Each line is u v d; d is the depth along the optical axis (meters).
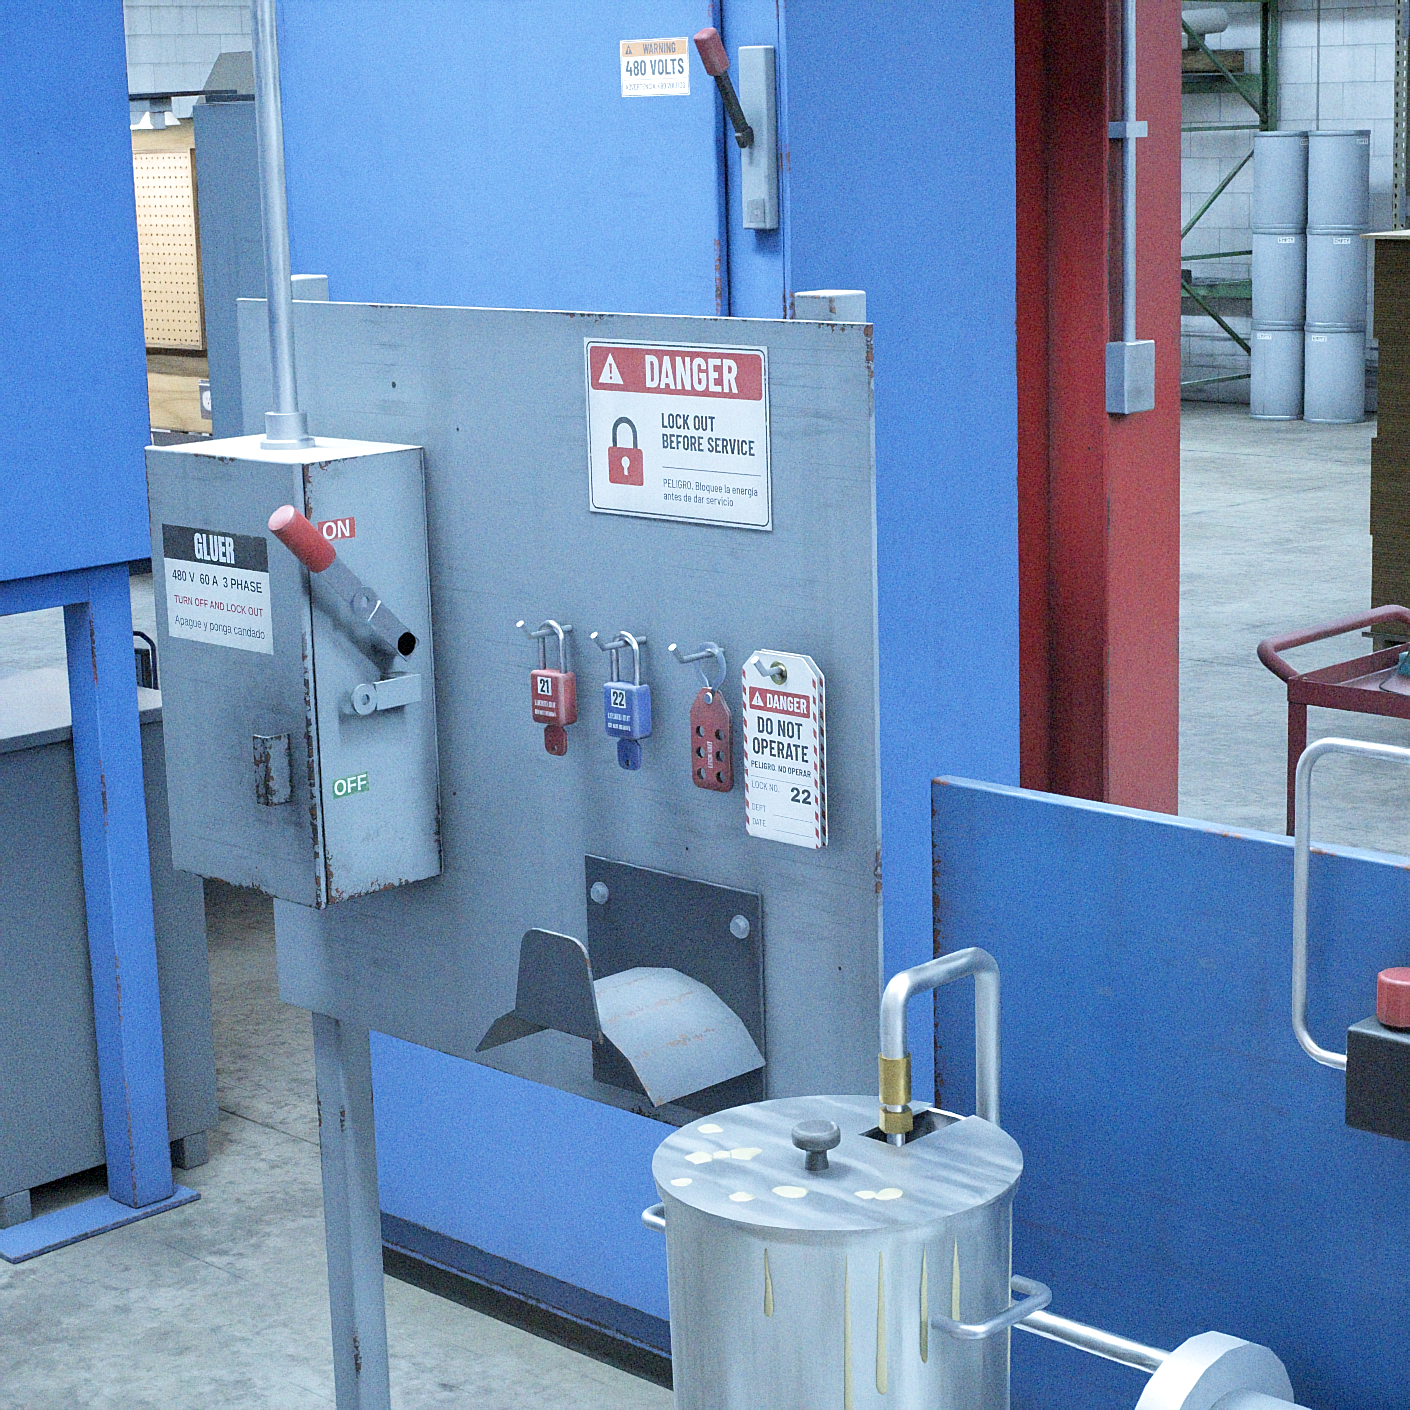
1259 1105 1.953
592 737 2.332
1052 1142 2.091
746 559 2.174
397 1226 4.350
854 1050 2.182
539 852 2.403
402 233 3.911
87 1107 4.726
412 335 2.406
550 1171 4.029
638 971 2.314
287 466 2.326
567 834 2.374
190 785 2.502
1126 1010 2.021
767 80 3.404
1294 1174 1.942
